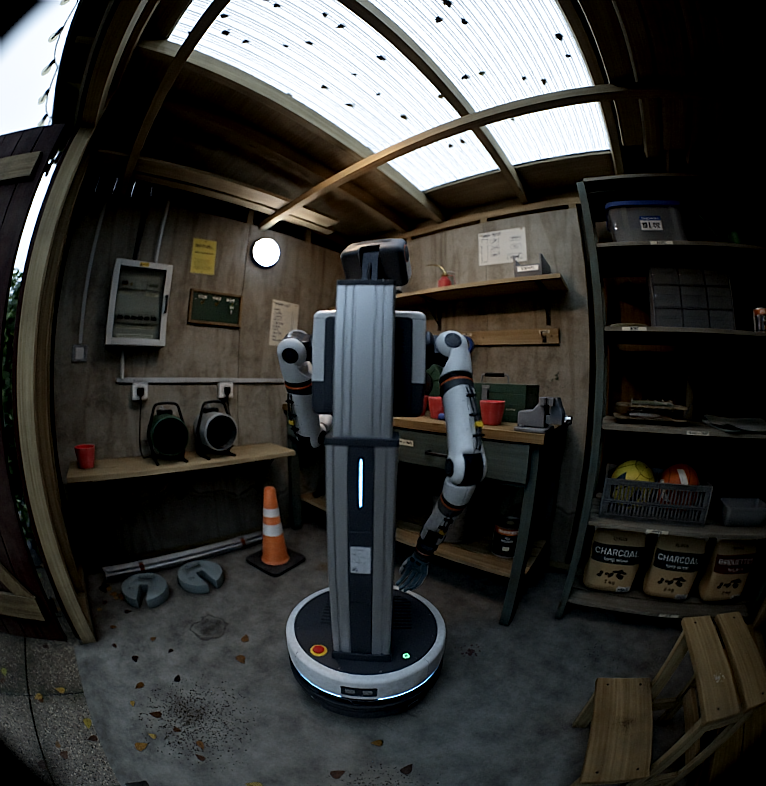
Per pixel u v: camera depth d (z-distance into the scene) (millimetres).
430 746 546
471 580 1521
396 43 670
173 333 1503
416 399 816
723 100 261
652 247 888
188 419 1595
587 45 469
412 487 2141
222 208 1697
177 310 1508
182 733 444
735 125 332
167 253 1417
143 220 1241
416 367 813
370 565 709
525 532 1100
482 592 1401
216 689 687
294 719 634
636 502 985
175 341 1516
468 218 1834
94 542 1119
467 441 766
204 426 1447
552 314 1535
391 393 708
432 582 1523
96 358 1180
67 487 1040
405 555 1821
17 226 468
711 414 1032
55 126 437
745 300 851
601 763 232
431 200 1860
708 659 254
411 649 770
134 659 674
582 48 492
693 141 571
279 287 2004
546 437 1068
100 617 806
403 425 1441
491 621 1165
